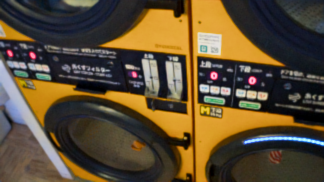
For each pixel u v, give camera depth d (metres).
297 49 0.729
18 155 2.128
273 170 1.664
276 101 0.948
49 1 1.083
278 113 0.984
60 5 1.076
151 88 1.063
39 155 2.116
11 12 0.921
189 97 1.060
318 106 0.911
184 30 0.860
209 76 0.952
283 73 0.861
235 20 0.732
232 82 0.944
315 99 0.894
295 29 0.719
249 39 0.765
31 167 2.045
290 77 0.864
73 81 1.163
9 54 1.155
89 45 0.929
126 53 0.979
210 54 0.897
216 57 0.899
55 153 1.726
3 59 1.221
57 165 1.855
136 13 0.801
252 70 0.887
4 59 1.190
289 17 0.715
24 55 1.133
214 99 1.016
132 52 0.968
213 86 0.976
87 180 1.943
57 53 1.071
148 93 1.044
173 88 1.032
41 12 0.928
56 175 1.986
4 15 0.927
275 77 0.881
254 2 0.677
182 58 0.929
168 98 1.030
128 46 0.964
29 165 2.058
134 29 0.907
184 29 0.858
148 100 1.147
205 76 0.957
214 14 0.795
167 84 1.032
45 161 2.075
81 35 0.903
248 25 0.724
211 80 0.963
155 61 0.964
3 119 2.215
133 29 0.908
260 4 0.687
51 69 1.149
